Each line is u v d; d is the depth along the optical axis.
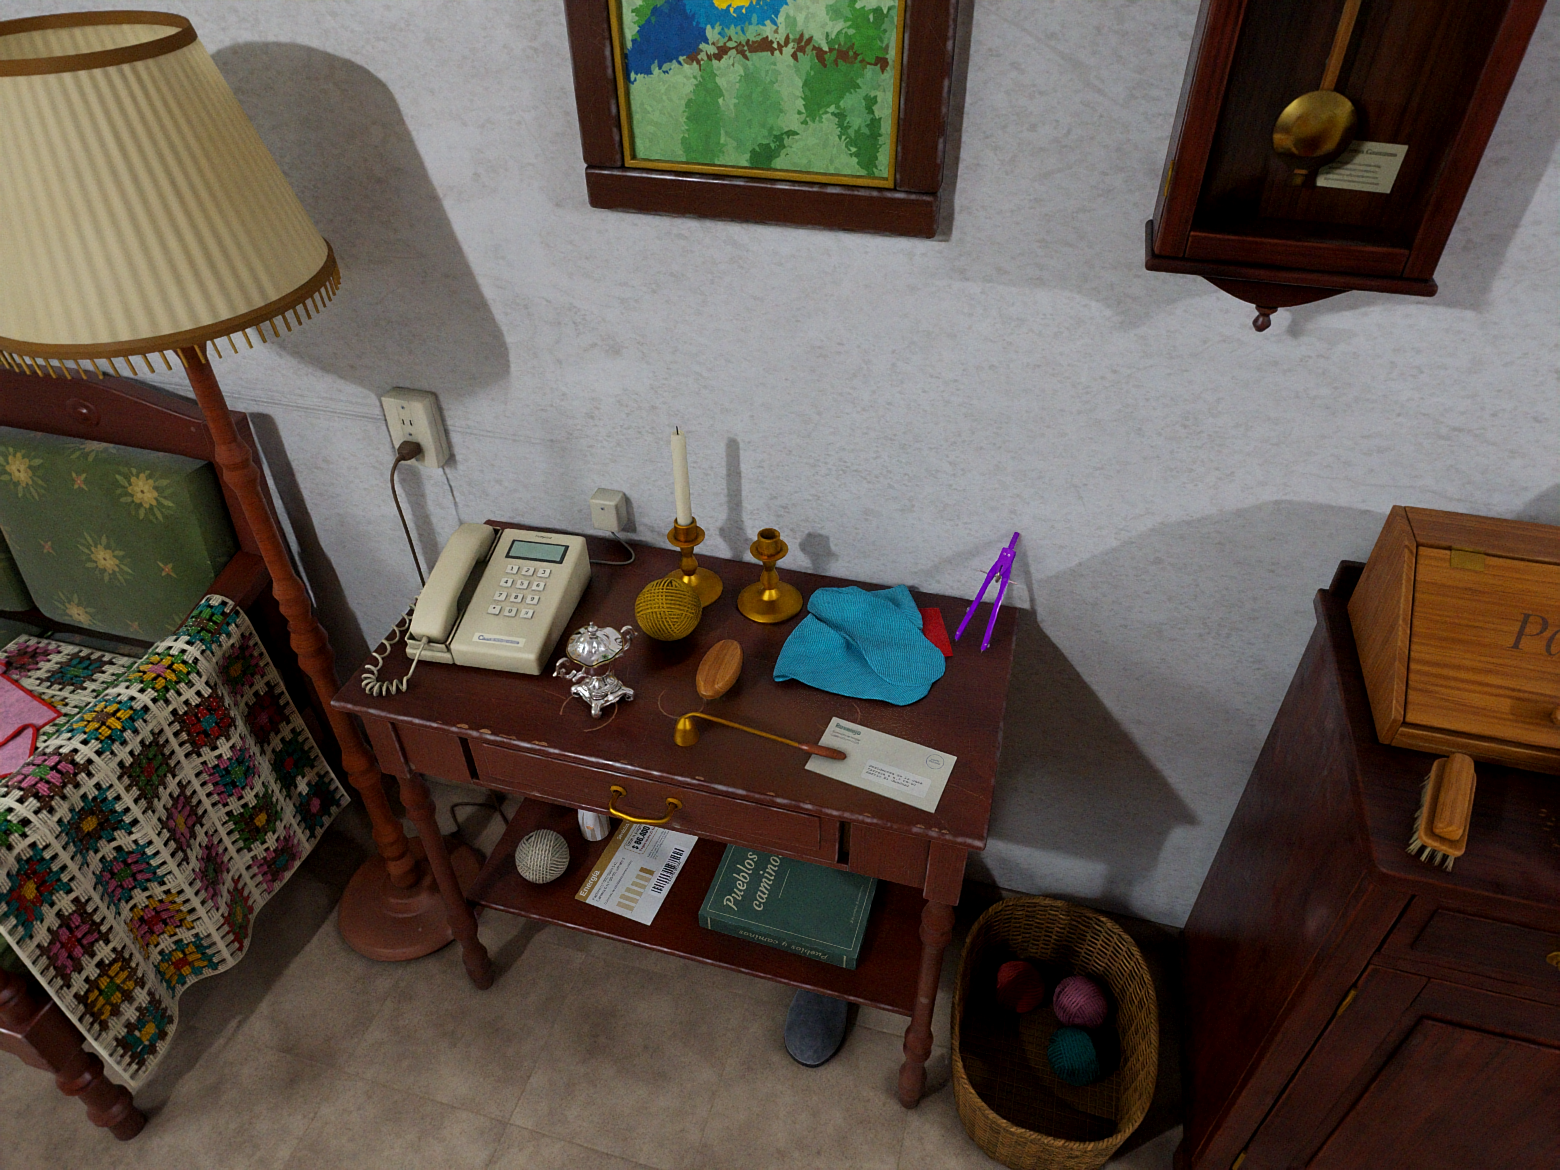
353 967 1.814
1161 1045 1.692
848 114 1.086
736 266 1.243
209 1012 1.751
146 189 0.977
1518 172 0.965
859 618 1.373
